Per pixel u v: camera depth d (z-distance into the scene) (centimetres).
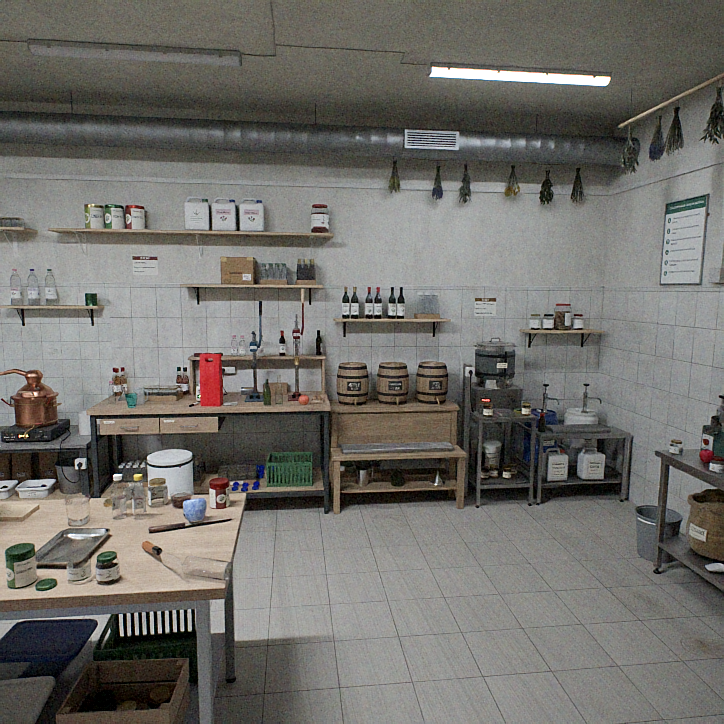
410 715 232.2
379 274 482.8
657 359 434.3
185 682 201.9
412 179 475.4
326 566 356.2
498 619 300.4
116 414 407.1
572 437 455.7
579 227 498.5
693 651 275.0
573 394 519.2
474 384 477.4
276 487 440.5
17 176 437.4
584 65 354.0
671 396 418.6
